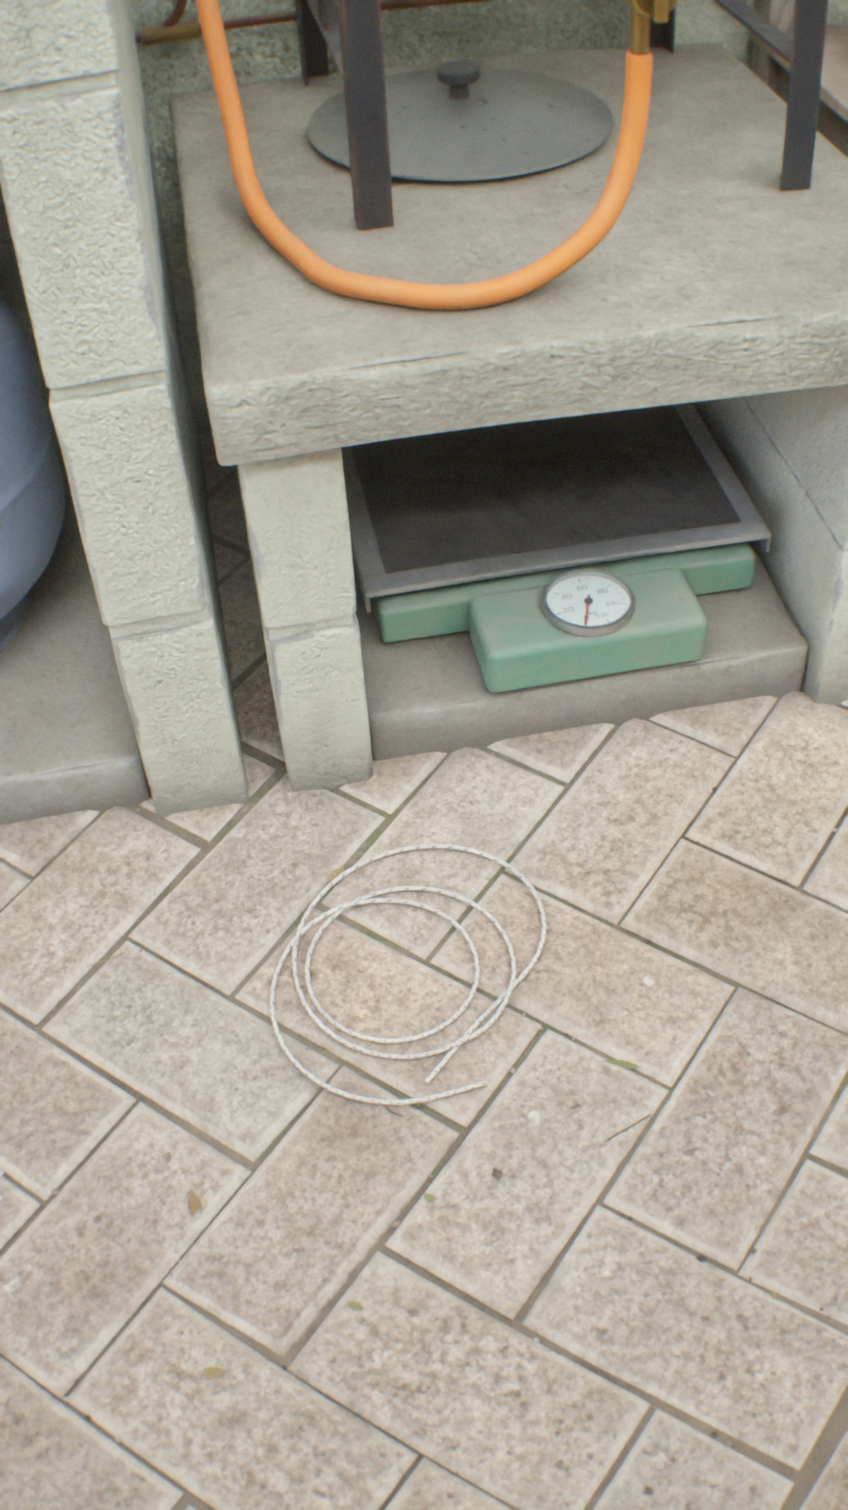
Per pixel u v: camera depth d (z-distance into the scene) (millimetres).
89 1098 973
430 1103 967
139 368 858
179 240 1366
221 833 1138
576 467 1252
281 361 862
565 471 1248
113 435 891
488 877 1098
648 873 1094
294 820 1140
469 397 889
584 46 1293
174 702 1065
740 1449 790
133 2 1179
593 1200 912
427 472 1255
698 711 1205
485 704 1159
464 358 868
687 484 1230
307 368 856
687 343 887
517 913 1069
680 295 903
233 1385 829
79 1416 821
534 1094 964
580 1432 801
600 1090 964
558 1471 785
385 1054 985
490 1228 897
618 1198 909
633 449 1268
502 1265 879
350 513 1222
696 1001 1010
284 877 1101
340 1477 787
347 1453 797
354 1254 892
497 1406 815
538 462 1259
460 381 879
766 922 1053
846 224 977
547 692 1162
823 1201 897
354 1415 818
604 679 1165
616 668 1149
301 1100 972
